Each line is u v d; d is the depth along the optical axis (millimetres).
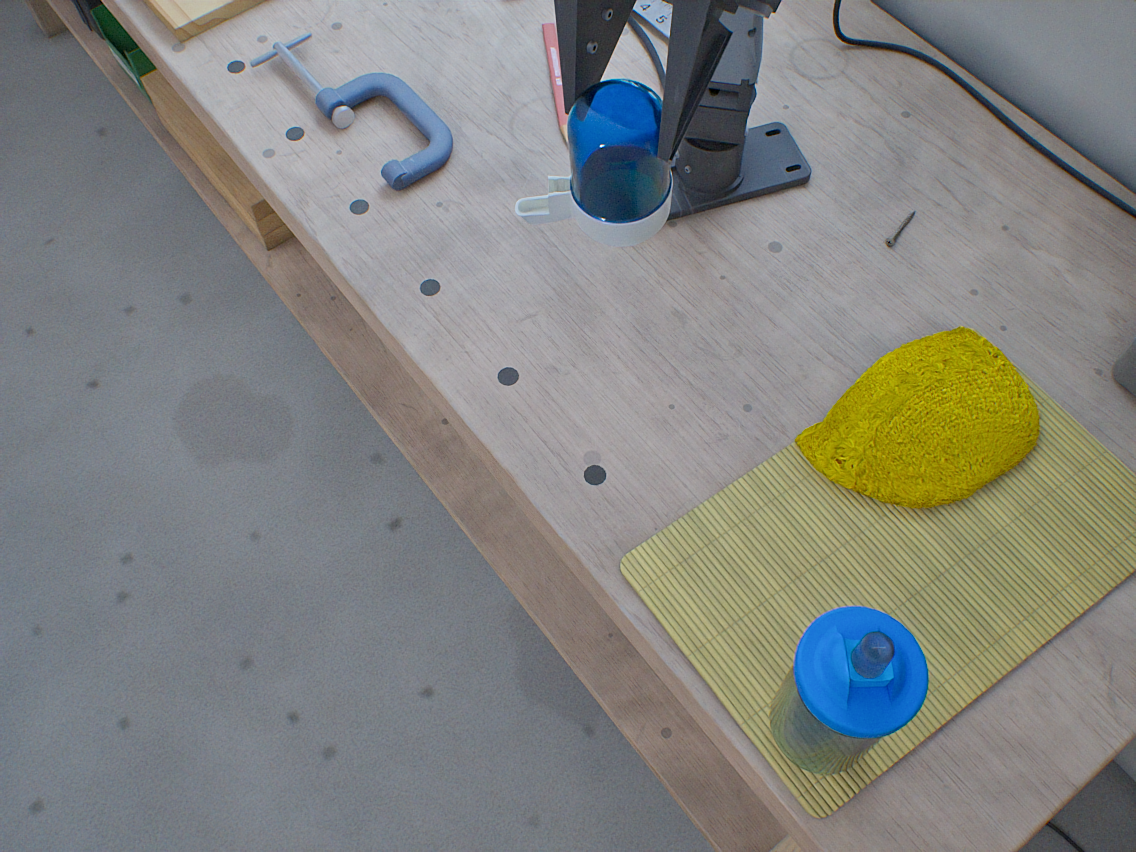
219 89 1091
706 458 873
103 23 1969
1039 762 751
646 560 827
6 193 2214
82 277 2104
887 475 845
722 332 934
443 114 1068
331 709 1677
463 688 1690
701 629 799
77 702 1689
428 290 961
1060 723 764
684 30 497
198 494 1866
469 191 1018
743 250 978
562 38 547
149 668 1714
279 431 1925
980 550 826
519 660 1711
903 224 984
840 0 1049
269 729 1663
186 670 1712
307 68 1104
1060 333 928
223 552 1811
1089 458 864
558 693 1684
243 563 1801
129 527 1837
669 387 907
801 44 1109
